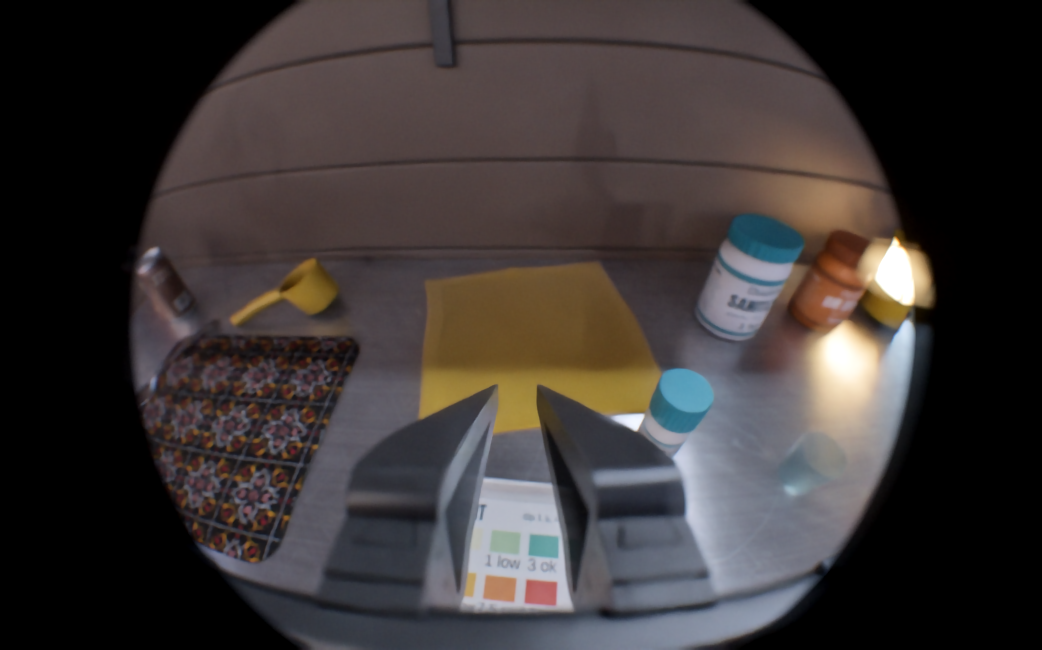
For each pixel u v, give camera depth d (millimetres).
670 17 361
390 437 83
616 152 484
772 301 413
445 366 432
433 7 351
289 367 434
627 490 66
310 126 459
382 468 68
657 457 72
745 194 518
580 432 88
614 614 51
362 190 531
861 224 534
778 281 386
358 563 56
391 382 420
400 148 486
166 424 362
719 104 429
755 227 392
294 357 446
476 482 106
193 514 287
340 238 594
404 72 415
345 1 349
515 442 361
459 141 479
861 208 513
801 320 478
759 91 411
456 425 93
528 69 413
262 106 434
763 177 496
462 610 53
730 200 526
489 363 435
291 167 501
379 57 401
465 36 387
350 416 385
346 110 446
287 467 335
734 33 364
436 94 435
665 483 66
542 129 466
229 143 467
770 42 362
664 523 64
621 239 585
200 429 362
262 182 517
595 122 457
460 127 465
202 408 384
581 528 94
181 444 345
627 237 582
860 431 349
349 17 364
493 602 254
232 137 461
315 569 269
